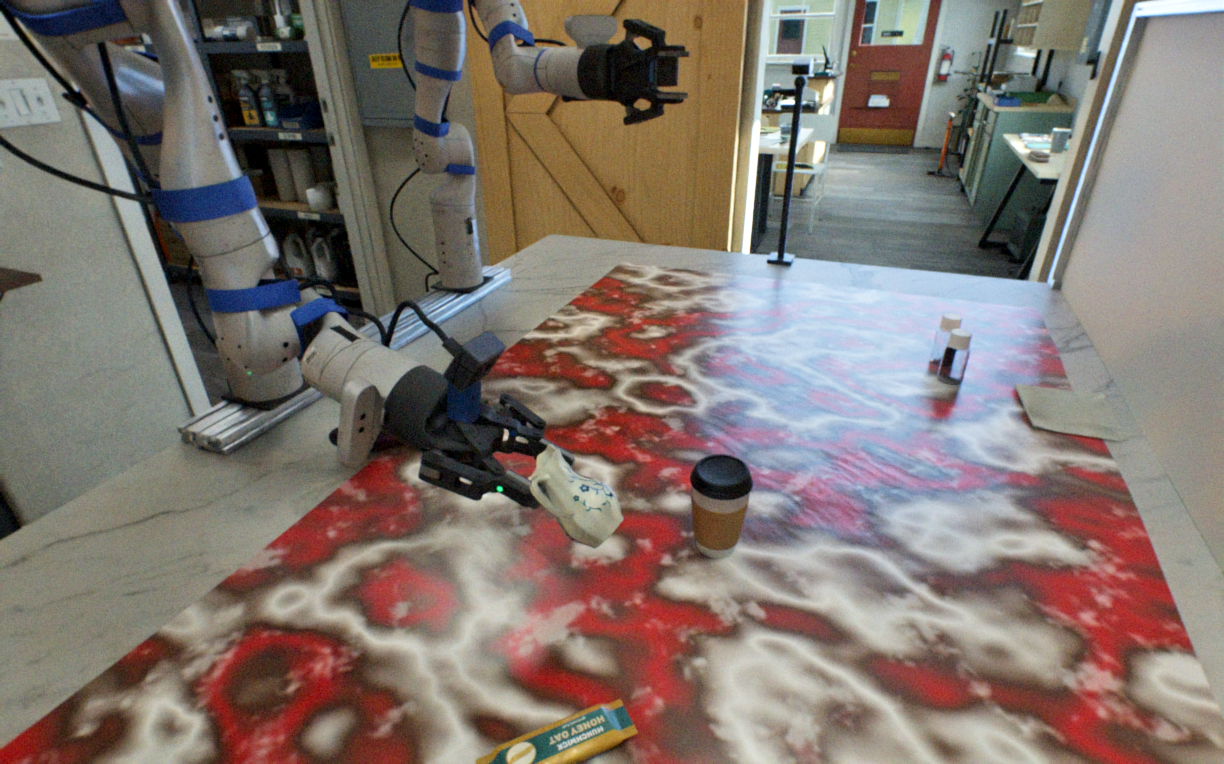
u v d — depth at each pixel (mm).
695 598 664
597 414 993
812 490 818
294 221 4083
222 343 626
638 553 723
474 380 566
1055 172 3066
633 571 699
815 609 649
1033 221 4025
